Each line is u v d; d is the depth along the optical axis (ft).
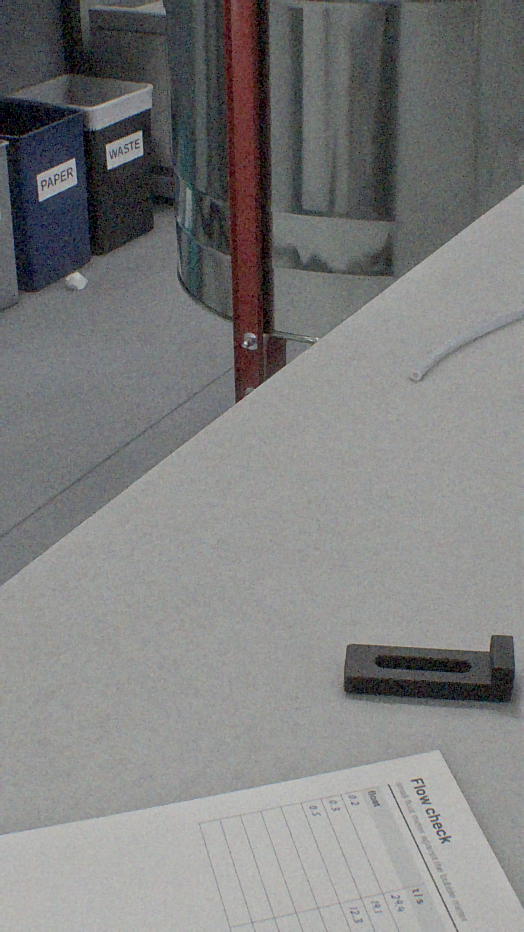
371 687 1.440
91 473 7.538
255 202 5.607
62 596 1.620
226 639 1.540
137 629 1.559
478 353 2.211
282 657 1.508
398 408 2.041
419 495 1.814
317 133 5.392
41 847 1.239
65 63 11.170
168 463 1.904
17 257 9.840
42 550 6.849
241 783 1.329
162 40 10.790
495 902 1.169
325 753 1.366
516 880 1.204
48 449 7.795
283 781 1.330
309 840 1.244
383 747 1.372
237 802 1.291
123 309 9.618
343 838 1.245
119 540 1.729
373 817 1.269
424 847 1.232
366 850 1.231
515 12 5.219
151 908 1.172
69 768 1.351
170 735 1.395
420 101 5.276
